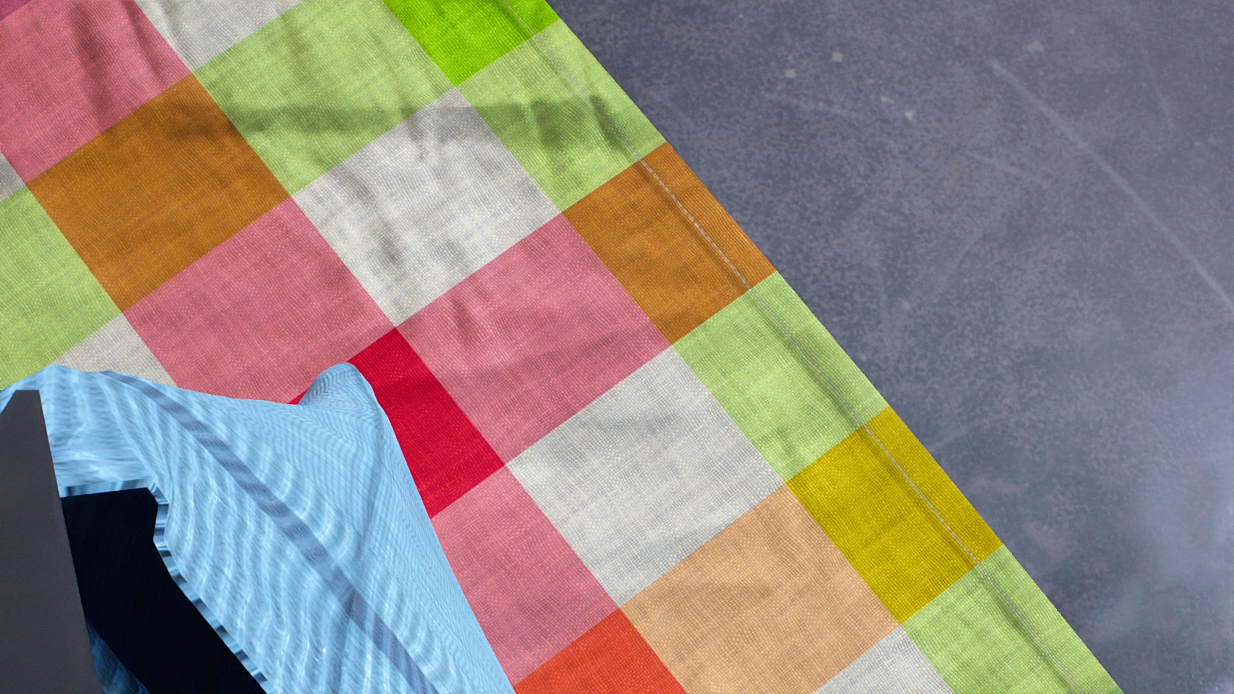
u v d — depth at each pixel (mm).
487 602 414
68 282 419
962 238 1307
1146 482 1286
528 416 422
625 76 1310
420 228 428
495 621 413
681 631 416
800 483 424
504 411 422
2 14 430
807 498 424
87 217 423
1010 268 1306
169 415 139
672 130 1305
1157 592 1272
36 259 420
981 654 421
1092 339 1302
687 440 424
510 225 430
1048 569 1269
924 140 1319
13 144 424
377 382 421
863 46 1329
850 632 419
